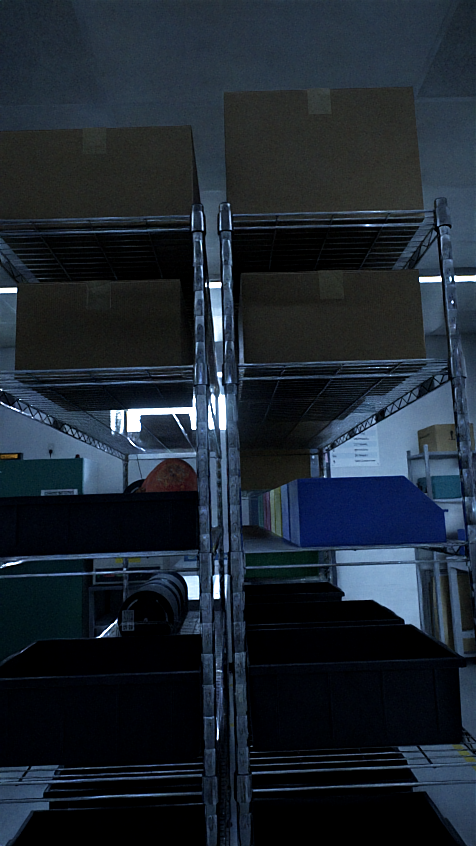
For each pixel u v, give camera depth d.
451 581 4.356
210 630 0.928
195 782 1.550
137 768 1.554
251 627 1.331
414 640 1.237
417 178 1.108
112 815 1.192
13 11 1.744
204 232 1.059
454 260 3.651
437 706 0.981
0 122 2.233
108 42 1.871
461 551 4.388
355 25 1.836
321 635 1.274
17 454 4.561
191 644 1.247
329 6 1.763
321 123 1.126
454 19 1.826
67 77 2.014
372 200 1.101
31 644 1.208
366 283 1.086
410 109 1.132
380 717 0.982
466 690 3.753
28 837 1.150
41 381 1.073
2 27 1.800
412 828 1.203
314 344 1.064
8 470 4.501
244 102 1.133
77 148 1.111
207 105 2.173
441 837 1.108
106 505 1.023
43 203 1.093
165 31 1.835
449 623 4.481
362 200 1.101
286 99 1.135
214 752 0.900
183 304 1.174
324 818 1.204
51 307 1.090
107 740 0.951
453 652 1.032
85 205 1.092
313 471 4.413
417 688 0.989
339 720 0.981
